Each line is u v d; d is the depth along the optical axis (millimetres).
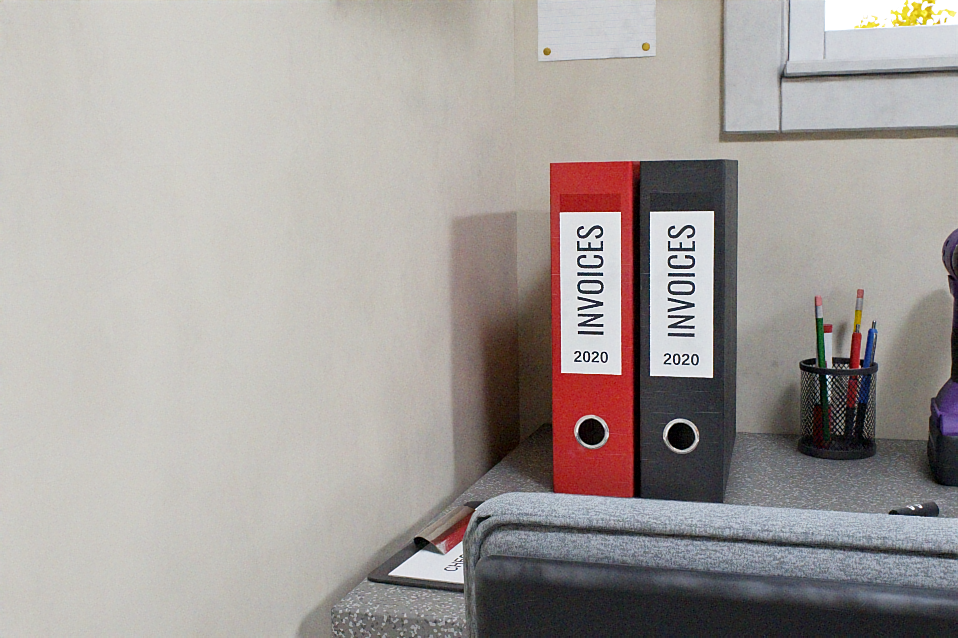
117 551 661
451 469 1232
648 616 524
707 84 1375
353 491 983
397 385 1077
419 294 1129
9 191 570
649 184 1097
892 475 1201
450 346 1222
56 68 602
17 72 574
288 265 860
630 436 1132
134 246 672
